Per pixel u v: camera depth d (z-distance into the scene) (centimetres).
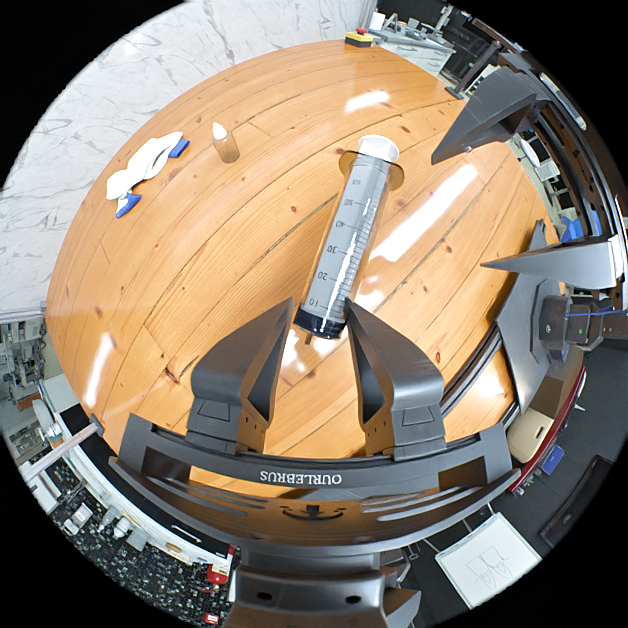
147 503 39.0
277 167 24.2
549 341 21.7
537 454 72.3
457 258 26.8
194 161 23.0
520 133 90.1
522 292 24.6
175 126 21.5
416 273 26.5
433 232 26.3
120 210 21.3
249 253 25.0
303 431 27.2
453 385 27.1
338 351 26.6
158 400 25.5
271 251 25.1
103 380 24.3
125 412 25.1
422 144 25.0
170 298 24.6
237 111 22.4
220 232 24.5
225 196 24.0
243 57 18.4
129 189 21.2
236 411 5.4
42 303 18.5
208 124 22.3
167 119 20.9
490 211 26.8
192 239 24.2
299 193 24.7
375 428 6.7
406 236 26.1
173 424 25.9
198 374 5.5
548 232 28.8
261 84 21.8
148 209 23.0
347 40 18.7
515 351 25.4
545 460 63.7
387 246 26.0
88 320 23.2
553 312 20.7
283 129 23.5
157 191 22.9
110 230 22.4
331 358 26.6
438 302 27.1
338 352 26.6
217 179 23.7
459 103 24.2
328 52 20.9
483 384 29.2
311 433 27.3
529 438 70.1
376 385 9.0
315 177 24.7
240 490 27.7
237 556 59.2
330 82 22.7
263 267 25.2
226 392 5.4
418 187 25.6
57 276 20.8
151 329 24.7
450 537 84.4
